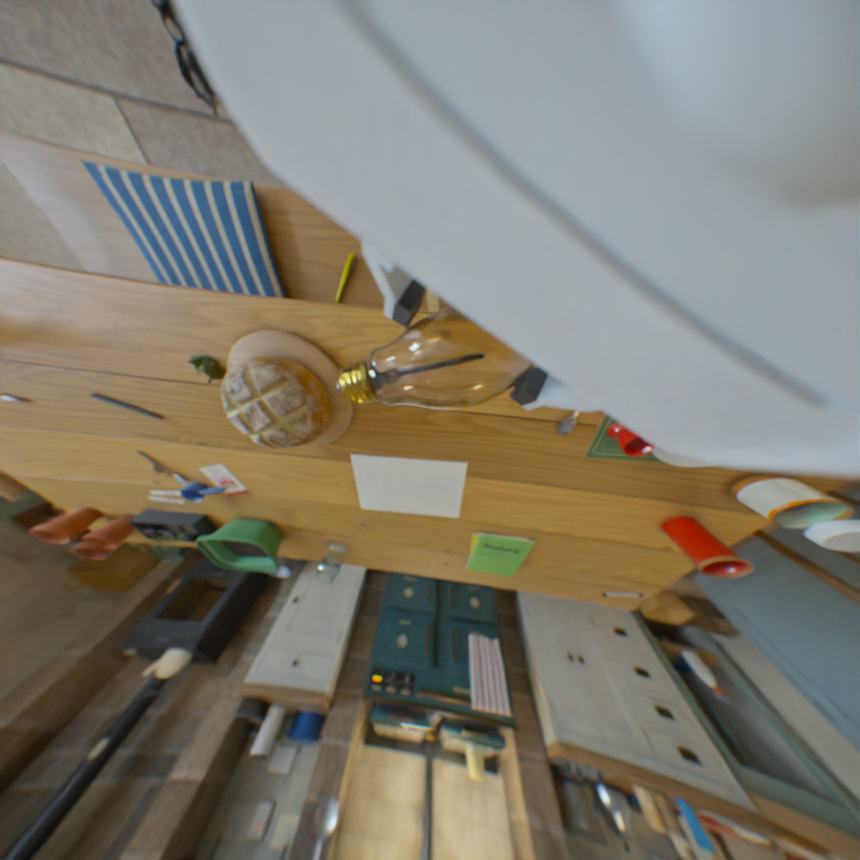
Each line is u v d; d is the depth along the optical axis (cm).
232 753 169.6
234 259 60.1
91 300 44.0
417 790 170.4
